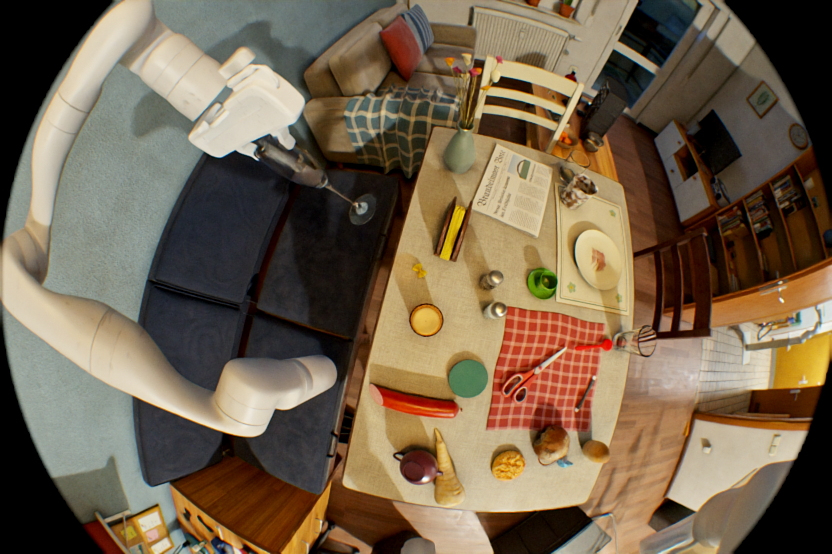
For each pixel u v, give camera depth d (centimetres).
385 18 93.1
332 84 95.4
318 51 88.5
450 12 135.1
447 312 58.5
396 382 54.7
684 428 103.6
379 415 52.8
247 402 23.7
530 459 49.1
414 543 40.9
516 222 63.2
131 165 30.8
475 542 95.8
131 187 33.5
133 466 27.3
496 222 63.9
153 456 34.1
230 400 22.9
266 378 27.6
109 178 24.6
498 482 47.8
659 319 64.3
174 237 49.1
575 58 142.9
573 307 58.3
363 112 95.4
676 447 99.9
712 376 111.7
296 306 89.8
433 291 59.7
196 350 61.3
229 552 34.1
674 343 123.0
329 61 79.6
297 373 36.9
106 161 21.5
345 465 49.5
